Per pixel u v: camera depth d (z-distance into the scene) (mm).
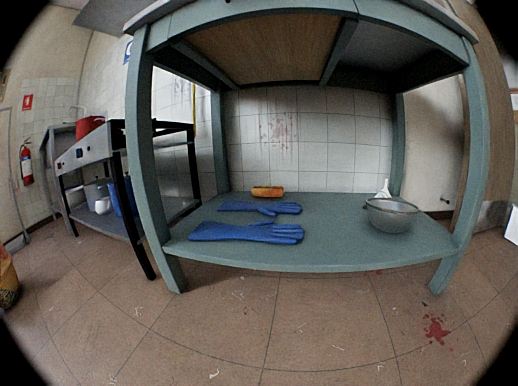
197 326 344
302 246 394
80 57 721
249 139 842
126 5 358
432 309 241
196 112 845
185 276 540
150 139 349
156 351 237
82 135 560
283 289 487
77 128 533
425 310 254
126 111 291
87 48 745
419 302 293
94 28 370
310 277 528
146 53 255
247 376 215
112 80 859
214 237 432
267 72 544
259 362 252
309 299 435
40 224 654
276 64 472
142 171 334
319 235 435
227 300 447
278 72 545
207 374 210
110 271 485
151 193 367
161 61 333
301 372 216
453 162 593
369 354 214
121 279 461
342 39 254
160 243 393
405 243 332
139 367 172
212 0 183
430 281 327
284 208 606
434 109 545
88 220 570
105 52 767
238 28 256
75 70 755
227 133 853
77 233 692
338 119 724
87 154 364
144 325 305
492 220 342
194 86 754
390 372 140
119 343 213
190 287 490
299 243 408
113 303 340
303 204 666
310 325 345
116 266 526
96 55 785
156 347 249
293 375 211
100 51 765
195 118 815
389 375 133
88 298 308
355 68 566
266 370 230
